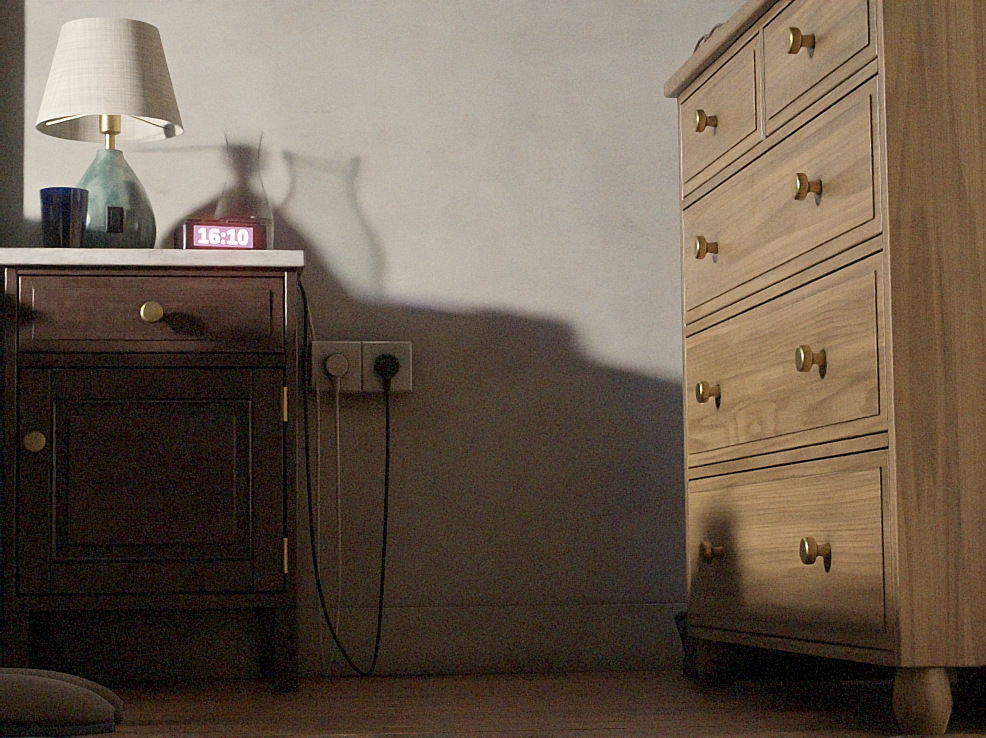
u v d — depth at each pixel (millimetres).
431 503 3539
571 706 2735
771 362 2706
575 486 3575
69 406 3111
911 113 2281
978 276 2276
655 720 2484
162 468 3117
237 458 3139
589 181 3624
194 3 3557
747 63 2823
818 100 2527
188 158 3533
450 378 3562
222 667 3462
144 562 3101
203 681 3395
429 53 3605
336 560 3509
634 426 3598
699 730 2336
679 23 3671
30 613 3395
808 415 2545
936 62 2290
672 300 3626
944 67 2291
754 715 2542
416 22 3607
